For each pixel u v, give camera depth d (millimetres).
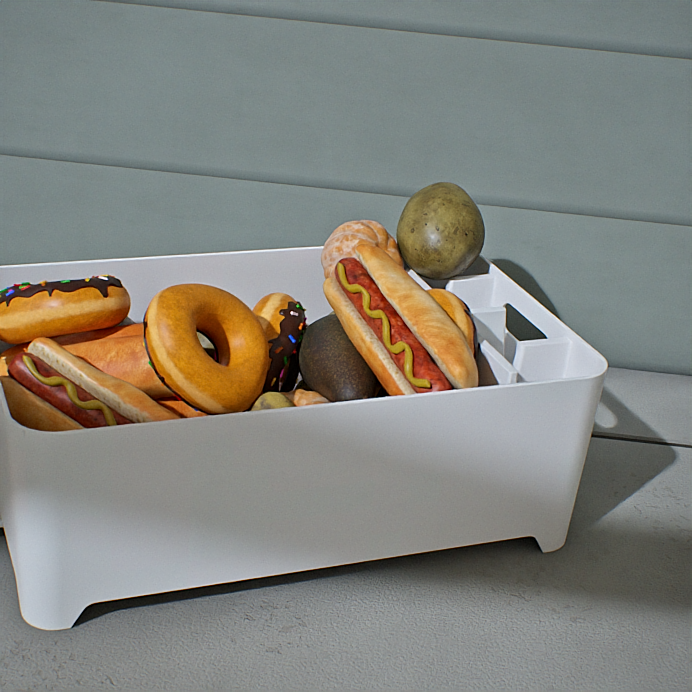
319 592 883
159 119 1171
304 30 1125
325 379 911
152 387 880
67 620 823
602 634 866
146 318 855
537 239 1191
